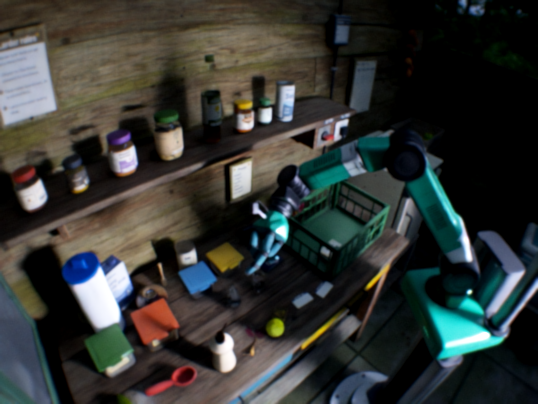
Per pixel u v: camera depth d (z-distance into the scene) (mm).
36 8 590
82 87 772
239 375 882
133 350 835
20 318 795
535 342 1573
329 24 1332
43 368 761
